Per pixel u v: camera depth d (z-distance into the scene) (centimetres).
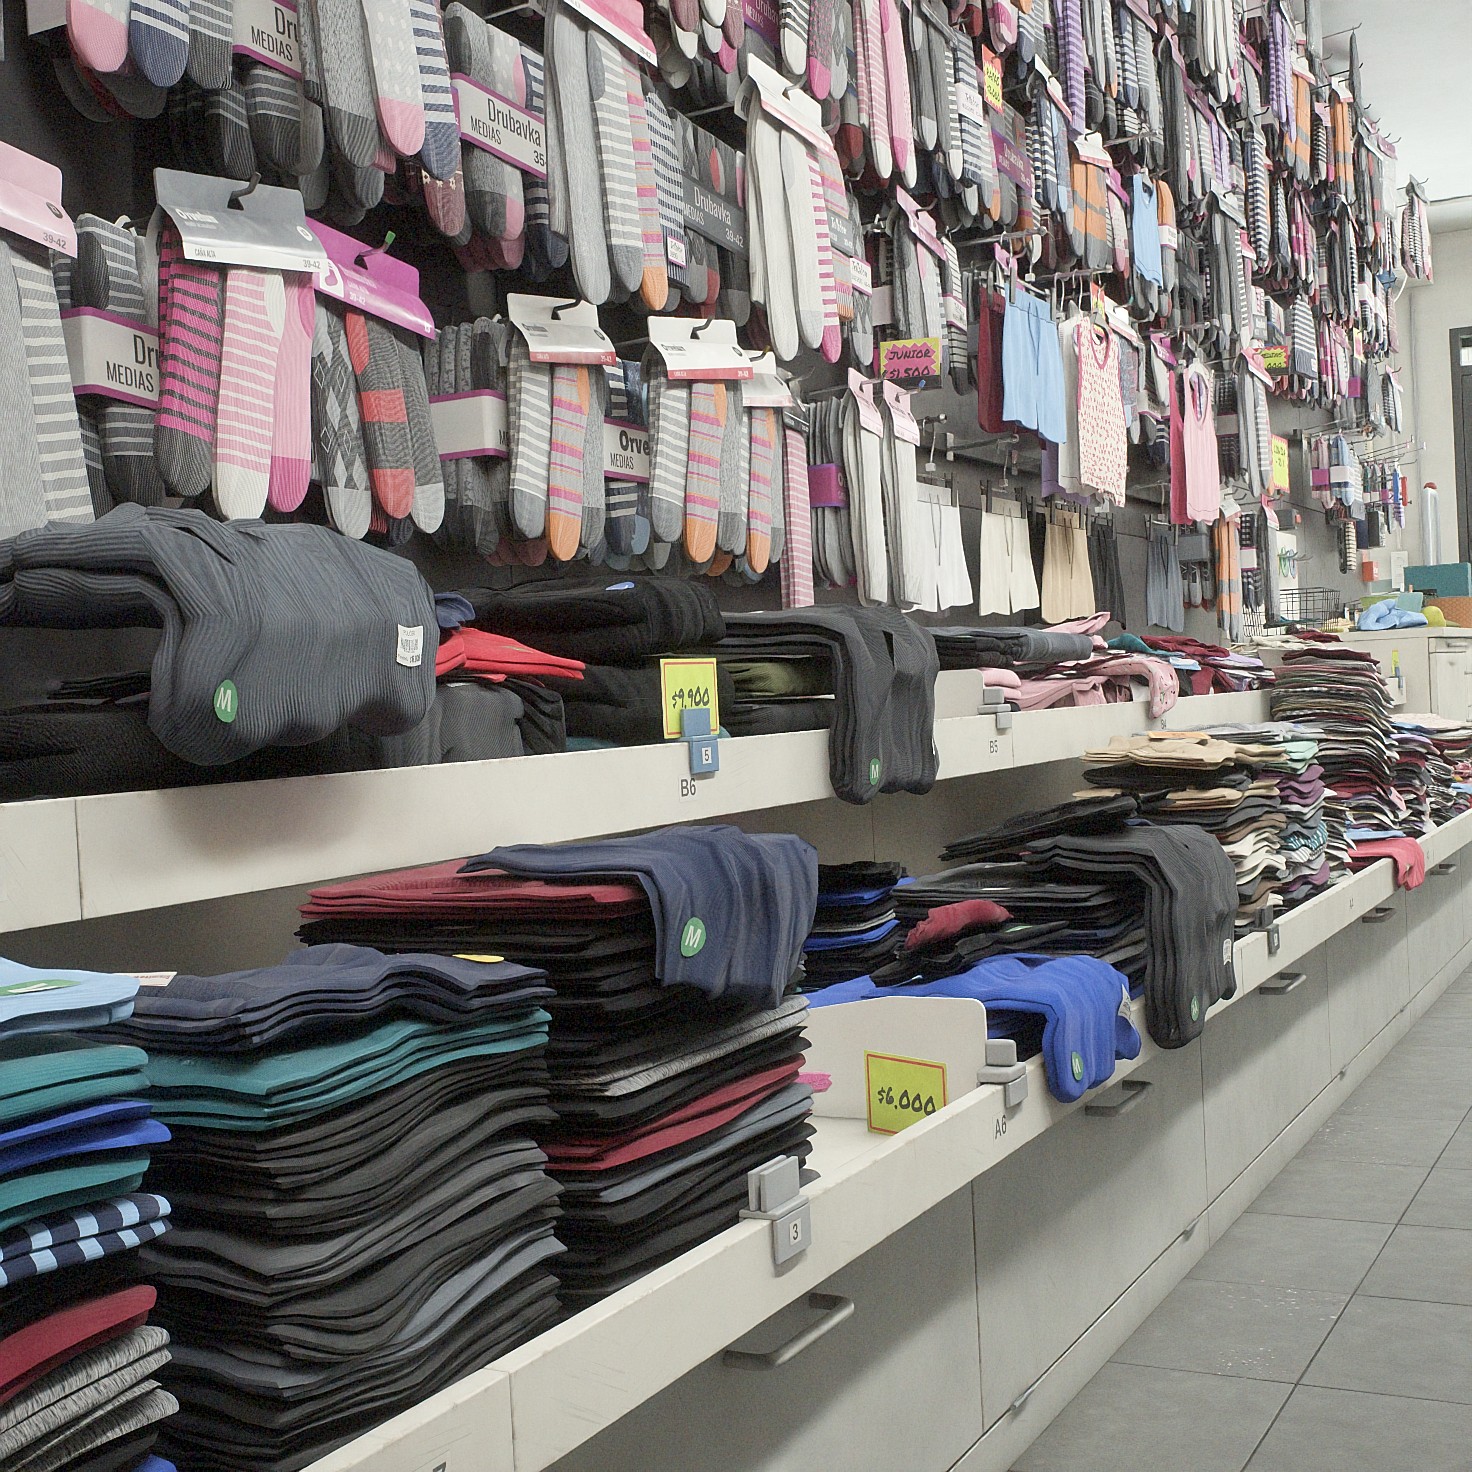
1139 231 400.7
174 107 180.6
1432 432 934.3
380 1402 93.5
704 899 118.9
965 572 333.9
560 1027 116.4
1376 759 365.1
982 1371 169.6
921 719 208.1
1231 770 264.8
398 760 145.6
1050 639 275.9
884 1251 152.0
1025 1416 178.7
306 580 122.2
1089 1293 196.3
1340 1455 174.0
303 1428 88.6
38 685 171.1
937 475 361.0
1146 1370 197.7
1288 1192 262.3
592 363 219.5
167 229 156.7
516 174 215.6
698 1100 123.3
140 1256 90.0
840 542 280.7
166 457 154.0
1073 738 269.1
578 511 216.2
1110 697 304.1
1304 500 654.2
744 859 123.8
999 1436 172.7
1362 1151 282.4
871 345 298.4
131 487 162.7
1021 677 316.9
